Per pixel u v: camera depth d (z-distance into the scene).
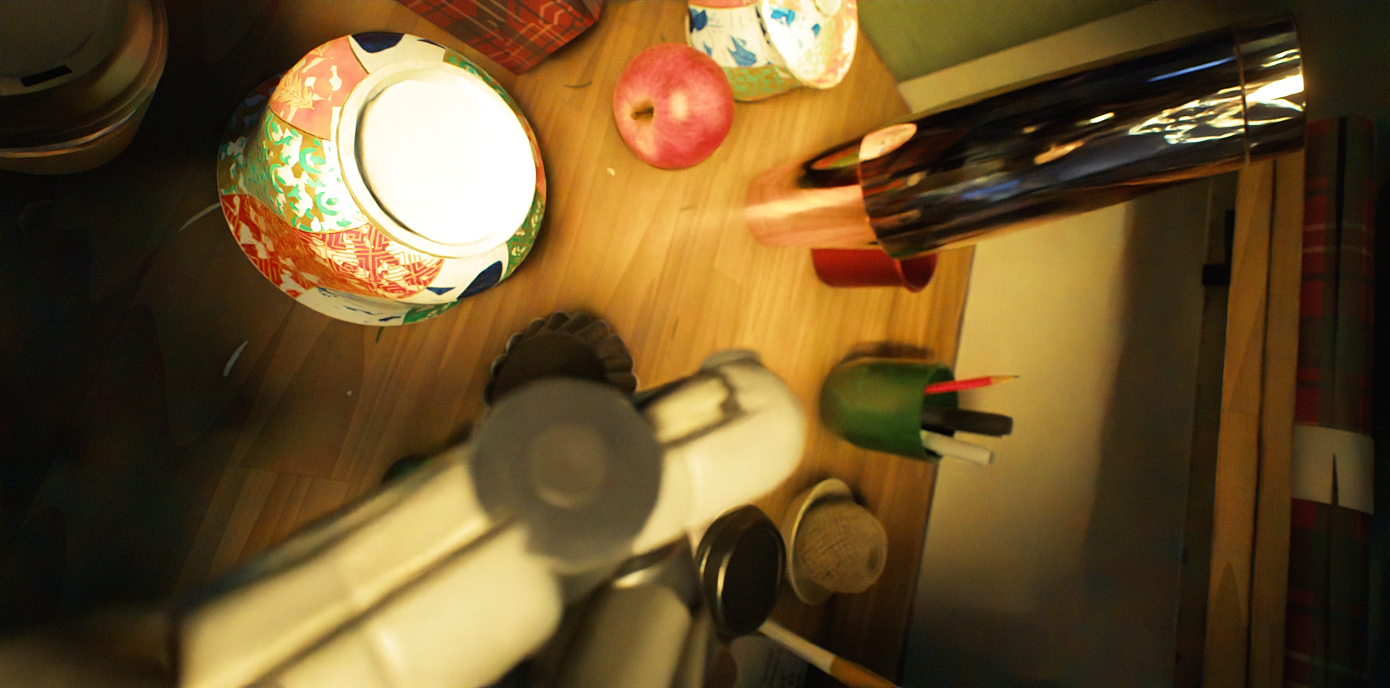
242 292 0.213
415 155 0.173
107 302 0.188
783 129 0.446
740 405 0.055
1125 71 0.248
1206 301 0.410
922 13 0.601
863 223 0.343
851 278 0.464
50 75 0.176
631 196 0.342
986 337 0.532
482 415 0.281
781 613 0.472
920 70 0.677
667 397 0.057
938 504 0.513
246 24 0.210
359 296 0.197
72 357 0.183
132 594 0.195
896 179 0.312
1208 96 0.229
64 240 0.181
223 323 0.209
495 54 0.270
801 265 0.471
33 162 0.135
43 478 0.180
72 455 0.184
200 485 0.207
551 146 0.302
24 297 0.175
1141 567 0.402
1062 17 0.561
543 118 0.298
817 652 0.368
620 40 0.331
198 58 0.201
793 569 0.475
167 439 0.200
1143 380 0.437
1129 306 0.460
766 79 0.343
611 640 0.051
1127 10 0.536
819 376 0.498
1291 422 0.291
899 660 0.476
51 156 0.130
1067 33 0.577
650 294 0.356
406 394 0.256
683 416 0.054
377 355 0.247
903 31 0.629
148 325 0.195
